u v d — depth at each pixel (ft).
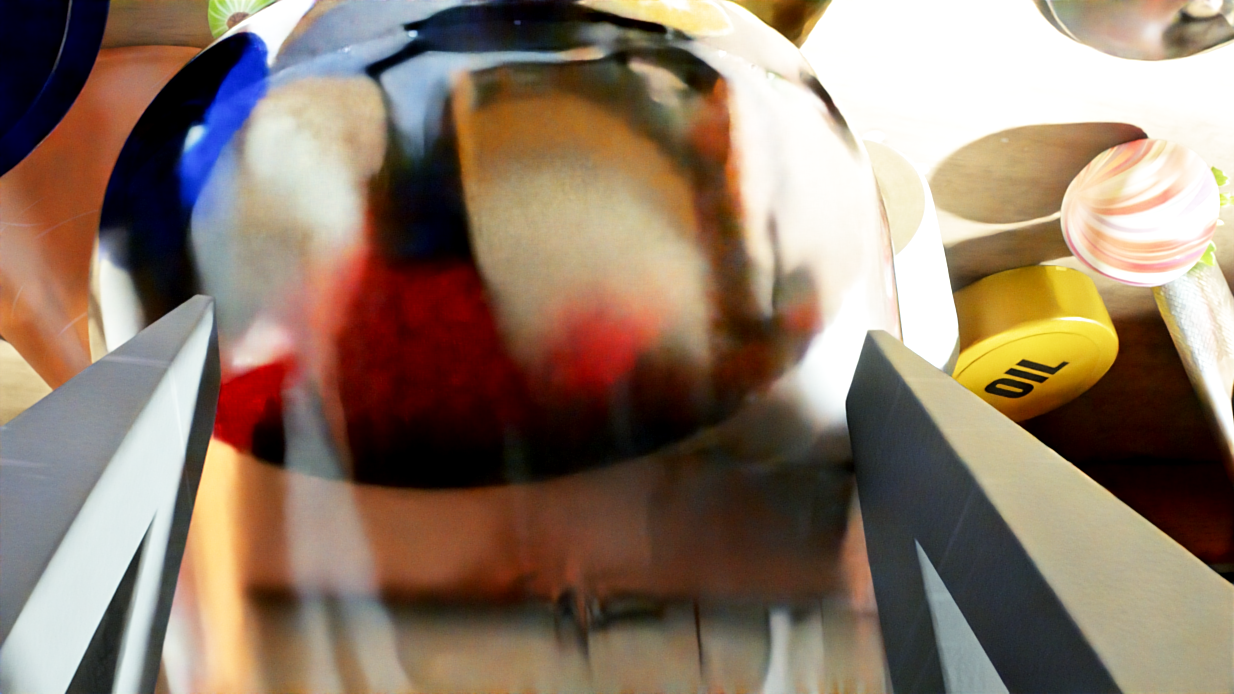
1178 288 1.177
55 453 0.266
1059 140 1.134
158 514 0.307
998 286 1.291
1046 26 1.008
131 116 0.885
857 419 0.365
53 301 0.896
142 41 0.884
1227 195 1.127
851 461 0.367
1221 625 0.251
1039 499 0.289
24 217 0.891
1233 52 1.058
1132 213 1.065
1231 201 1.129
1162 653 0.242
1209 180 1.084
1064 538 0.276
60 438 0.271
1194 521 1.706
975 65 1.038
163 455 0.306
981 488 0.292
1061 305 1.268
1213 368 1.127
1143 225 1.067
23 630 0.222
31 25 0.536
